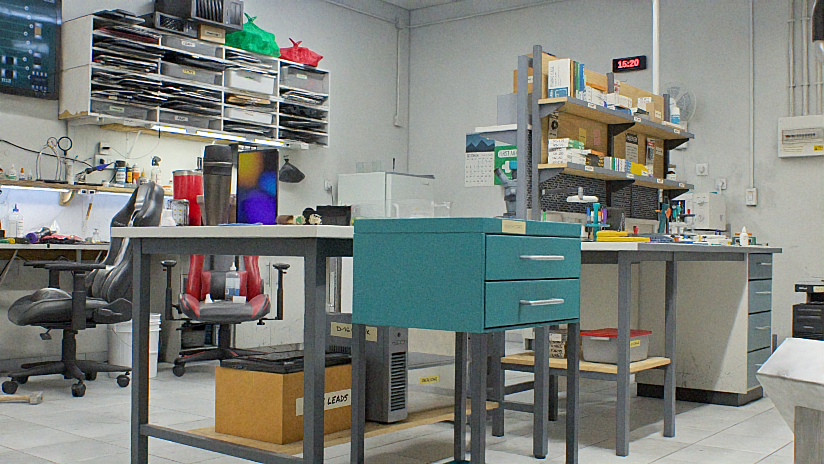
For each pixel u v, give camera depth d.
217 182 2.525
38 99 5.347
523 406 3.237
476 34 7.722
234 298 5.285
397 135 8.042
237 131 6.141
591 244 3.310
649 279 4.595
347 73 7.523
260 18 6.757
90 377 4.883
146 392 2.770
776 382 1.253
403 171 8.108
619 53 6.882
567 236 2.263
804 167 6.008
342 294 5.033
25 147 5.283
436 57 7.986
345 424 2.758
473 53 7.737
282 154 6.936
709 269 4.400
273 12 6.862
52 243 4.989
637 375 4.622
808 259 5.978
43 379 4.896
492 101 7.603
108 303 4.518
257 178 2.840
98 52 5.360
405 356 2.906
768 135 6.163
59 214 5.456
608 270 4.350
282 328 6.332
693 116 6.504
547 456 3.229
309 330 2.291
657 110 4.549
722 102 6.372
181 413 3.971
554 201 4.093
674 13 6.610
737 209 6.288
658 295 4.563
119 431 3.550
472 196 7.708
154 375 5.090
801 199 6.016
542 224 2.161
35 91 5.244
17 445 3.250
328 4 7.342
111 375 5.012
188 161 6.231
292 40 6.706
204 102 5.932
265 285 6.207
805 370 1.215
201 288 5.536
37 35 5.255
